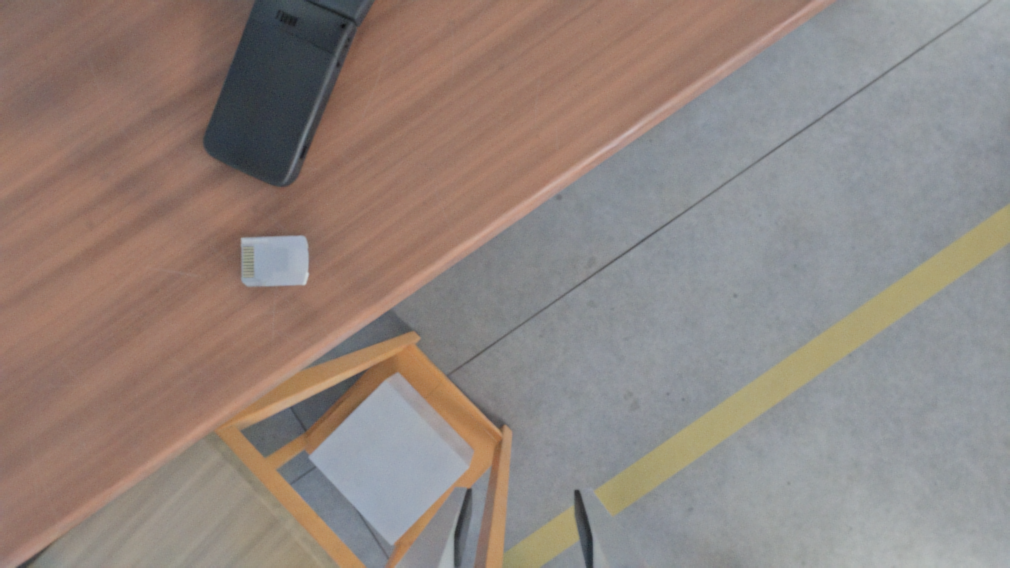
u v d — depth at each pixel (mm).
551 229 1234
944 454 1176
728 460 1192
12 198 216
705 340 1208
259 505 381
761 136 1228
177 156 214
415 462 968
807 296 1205
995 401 1178
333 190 211
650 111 208
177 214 213
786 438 1190
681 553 1184
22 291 213
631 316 1216
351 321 208
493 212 208
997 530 1163
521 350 1221
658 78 209
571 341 1218
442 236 208
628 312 1217
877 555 1169
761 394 1196
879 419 1185
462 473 964
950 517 1168
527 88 210
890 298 1198
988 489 1168
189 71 216
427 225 209
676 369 1206
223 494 382
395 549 1049
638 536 1190
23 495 209
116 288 212
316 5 202
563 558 1193
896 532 1170
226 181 213
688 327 1211
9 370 212
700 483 1191
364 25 214
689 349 1208
